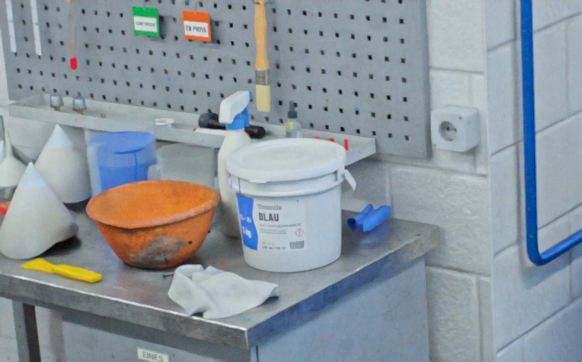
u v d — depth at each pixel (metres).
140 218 3.210
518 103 3.210
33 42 3.789
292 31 3.323
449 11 3.113
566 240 3.366
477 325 3.273
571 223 3.449
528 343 3.366
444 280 3.290
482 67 3.101
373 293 3.111
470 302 3.265
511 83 3.179
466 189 3.198
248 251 3.065
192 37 3.443
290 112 3.299
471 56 3.110
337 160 3.003
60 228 3.226
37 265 3.149
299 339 2.943
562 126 3.363
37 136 3.902
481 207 3.188
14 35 3.769
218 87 3.483
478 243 3.215
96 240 3.278
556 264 3.418
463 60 3.123
